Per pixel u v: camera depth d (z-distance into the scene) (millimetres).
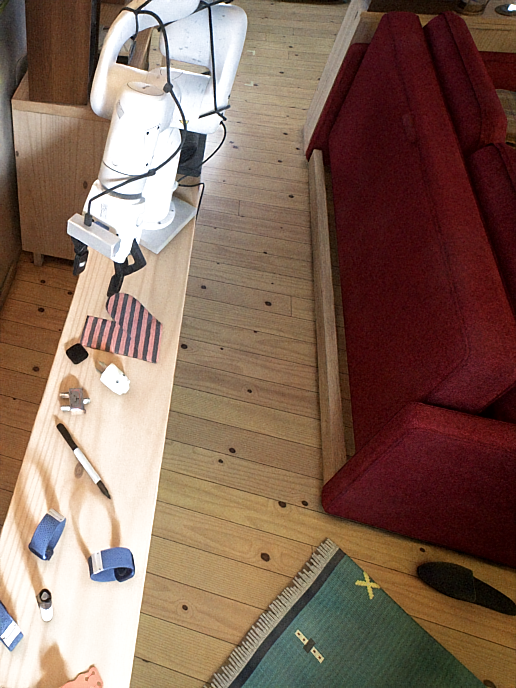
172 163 1074
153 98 686
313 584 1621
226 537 1721
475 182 1567
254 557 1681
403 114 1795
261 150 2948
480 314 1250
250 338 2189
